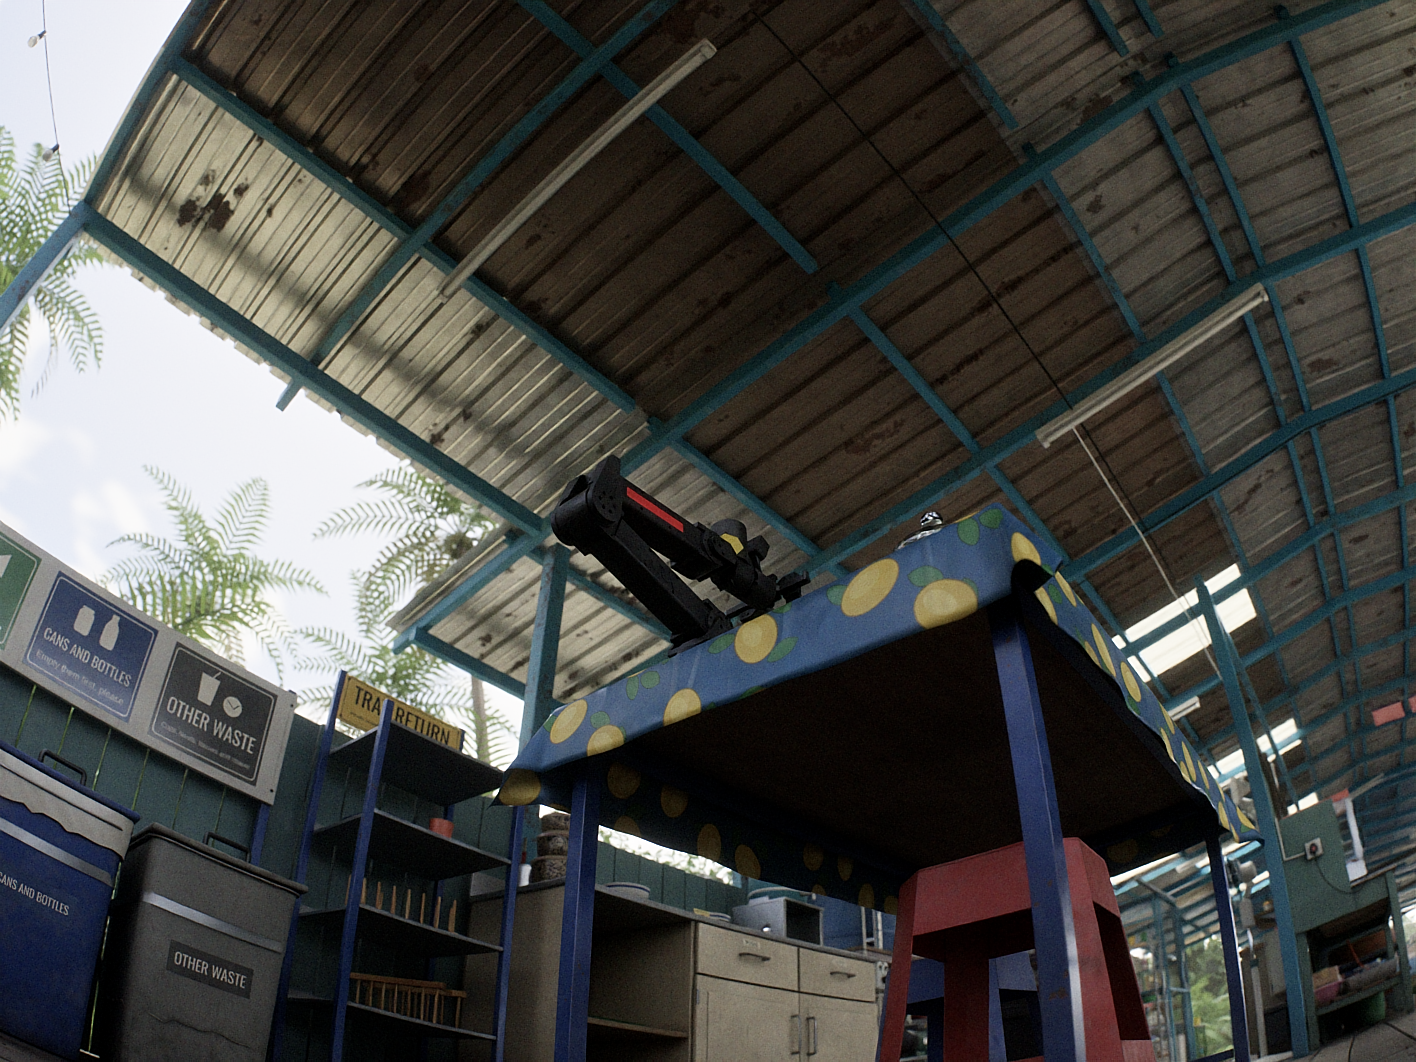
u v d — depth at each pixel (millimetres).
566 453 3655
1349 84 2253
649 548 1258
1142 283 3207
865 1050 2922
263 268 2854
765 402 3534
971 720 1254
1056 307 3263
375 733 2264
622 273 3067
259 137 2502
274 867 2160
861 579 980
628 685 1175
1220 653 4083
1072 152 2628
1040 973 642
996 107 2592
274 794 2197
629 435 3603
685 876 3467
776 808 1503
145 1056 1191
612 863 3197
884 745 1314
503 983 2080
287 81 2355
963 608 859
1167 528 4300
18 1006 1020
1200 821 1599
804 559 4229
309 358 3058
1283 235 2920
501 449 3607
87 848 1308
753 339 3312
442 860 2319
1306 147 2550
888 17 2412
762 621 1058
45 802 1263
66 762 1374
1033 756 762
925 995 1370
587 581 4198
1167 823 1608
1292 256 2920
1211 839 1506
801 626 1002
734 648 1064
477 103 2535
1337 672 5889
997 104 2583
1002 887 891
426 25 2307
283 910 1609
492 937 2422
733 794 1430
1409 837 10360
